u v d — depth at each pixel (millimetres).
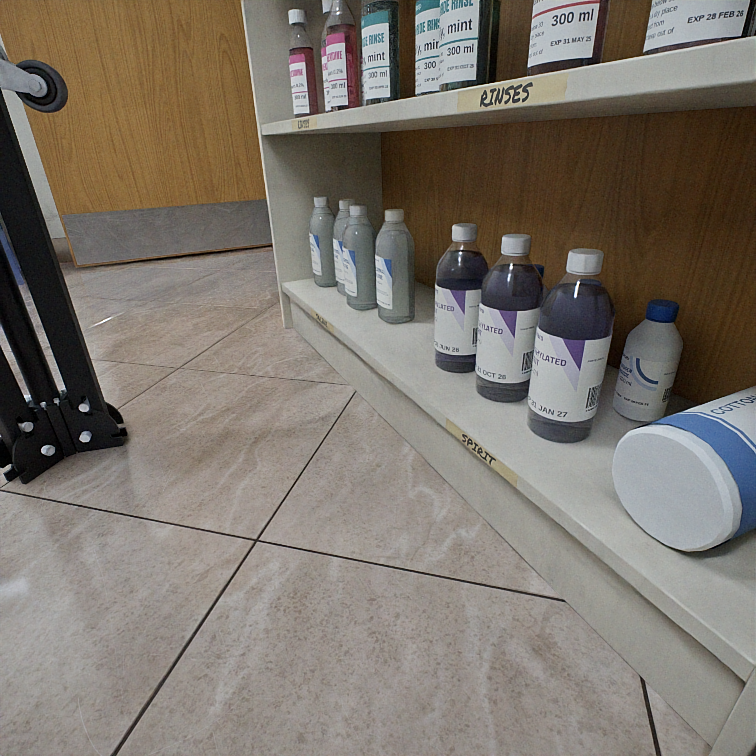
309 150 1061
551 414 499
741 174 485
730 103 405
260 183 2055
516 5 688
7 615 482
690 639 353
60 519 606
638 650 403
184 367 1014
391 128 829
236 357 1053
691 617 330
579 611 460
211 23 1764
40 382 680
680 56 256
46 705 402
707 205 521
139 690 411
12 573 530
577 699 393
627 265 624
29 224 599
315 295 1045
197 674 422
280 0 929
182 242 2012
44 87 541
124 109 1752
